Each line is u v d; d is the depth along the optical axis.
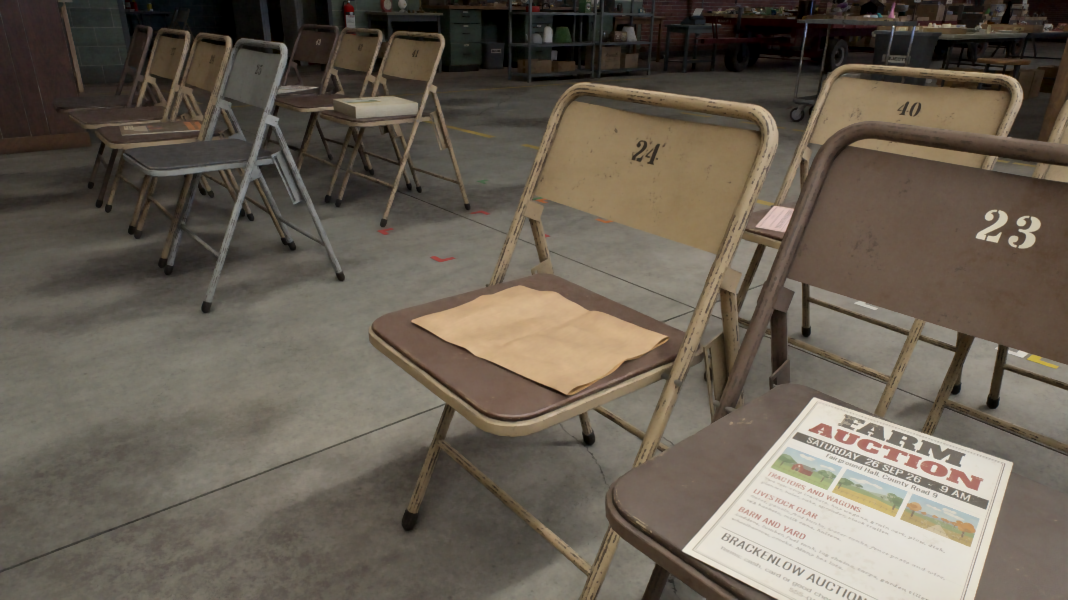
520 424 0.849
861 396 1.828
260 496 1.420
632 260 2.780
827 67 11.080
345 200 3.551
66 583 1.201
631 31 10.141
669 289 2.500
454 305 1.157
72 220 3.156
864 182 0.848
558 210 3.442
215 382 1.840
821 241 0.870
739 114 0.973
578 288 1.236
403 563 1.257
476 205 3.503
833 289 0.853
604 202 1.153
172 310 2.261
